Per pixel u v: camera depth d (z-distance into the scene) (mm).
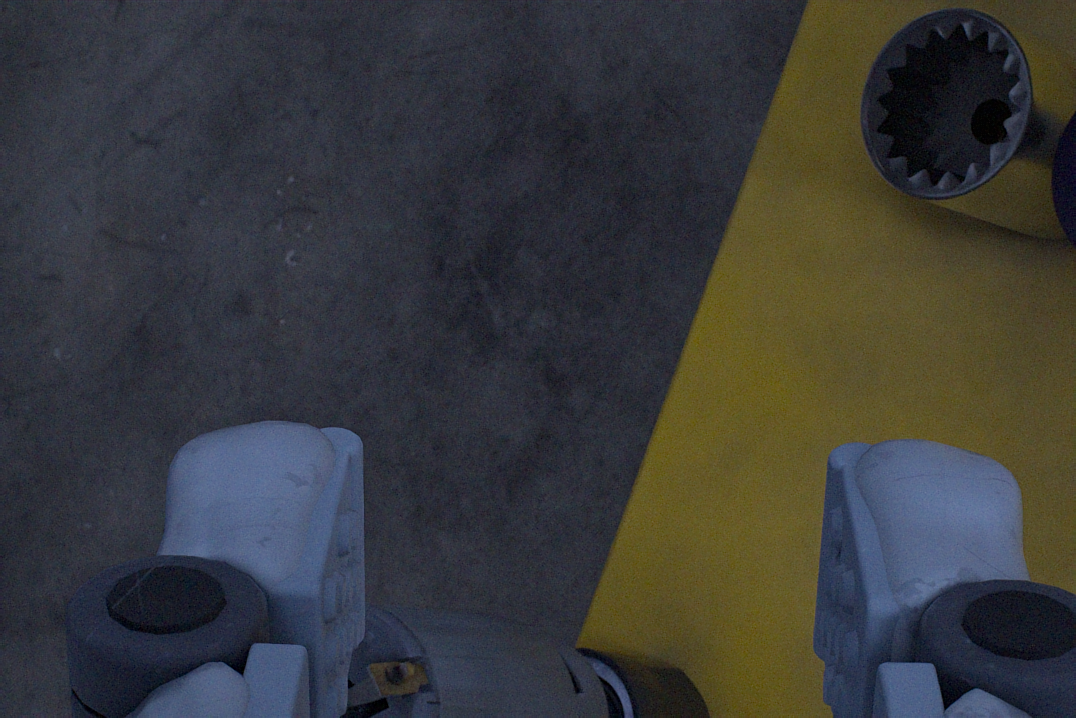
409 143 1915
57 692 2067
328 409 1931
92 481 2070
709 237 1749
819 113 575
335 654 185
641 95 1796
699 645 578
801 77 579
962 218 551
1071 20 541
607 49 1817
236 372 1991
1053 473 532
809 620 562
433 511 1862
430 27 1916
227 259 2010
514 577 1812
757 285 580
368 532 1895
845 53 573
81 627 174
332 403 1930
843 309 566
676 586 583
